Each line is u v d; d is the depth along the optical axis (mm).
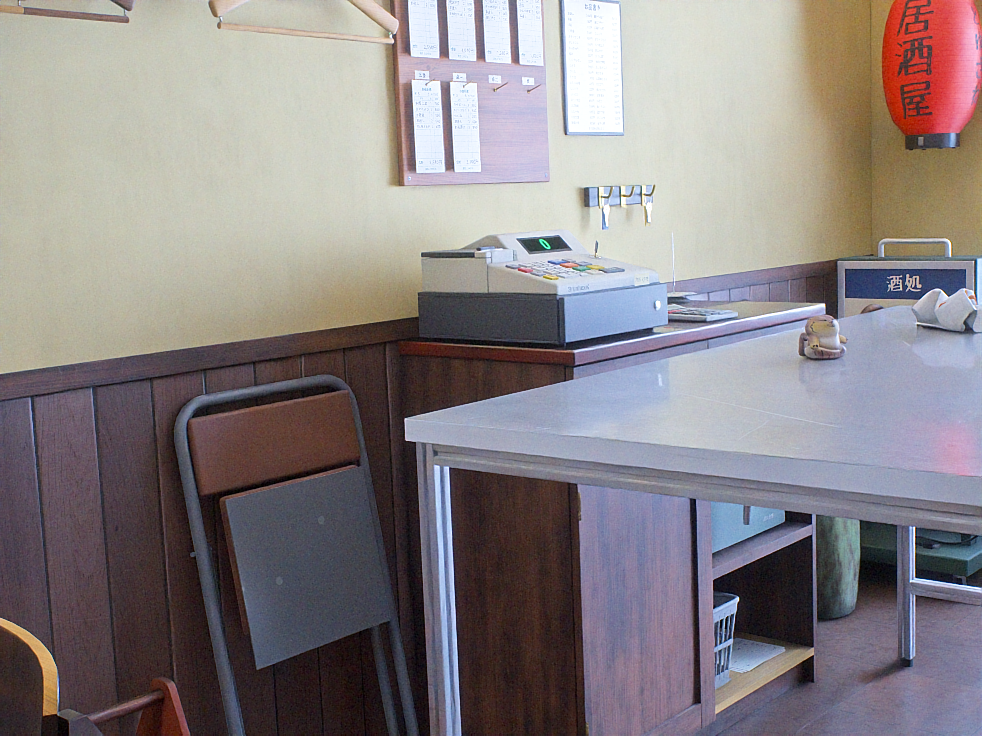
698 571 2664
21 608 2028
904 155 4086
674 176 3326
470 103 2700
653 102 3240
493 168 2780
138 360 2156
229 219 2289
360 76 2504
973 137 3939
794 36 3752
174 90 2191
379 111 2546
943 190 4018
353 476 2424
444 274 2519
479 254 2454
